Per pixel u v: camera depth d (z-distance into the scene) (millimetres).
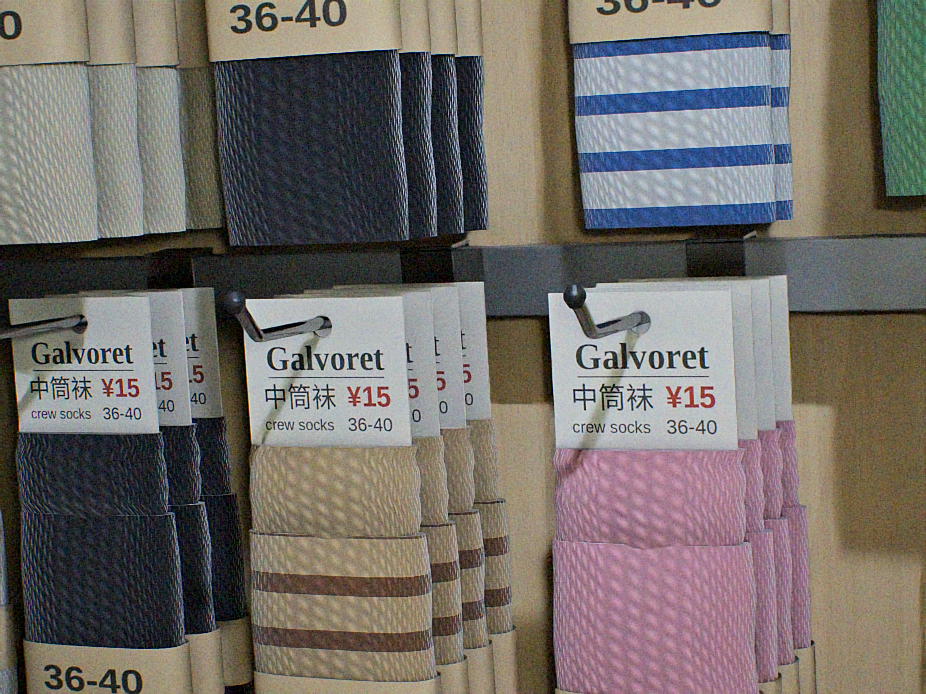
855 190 871
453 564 821
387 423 796
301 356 807
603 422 762
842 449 888
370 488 794
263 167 791
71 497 879
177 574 874
